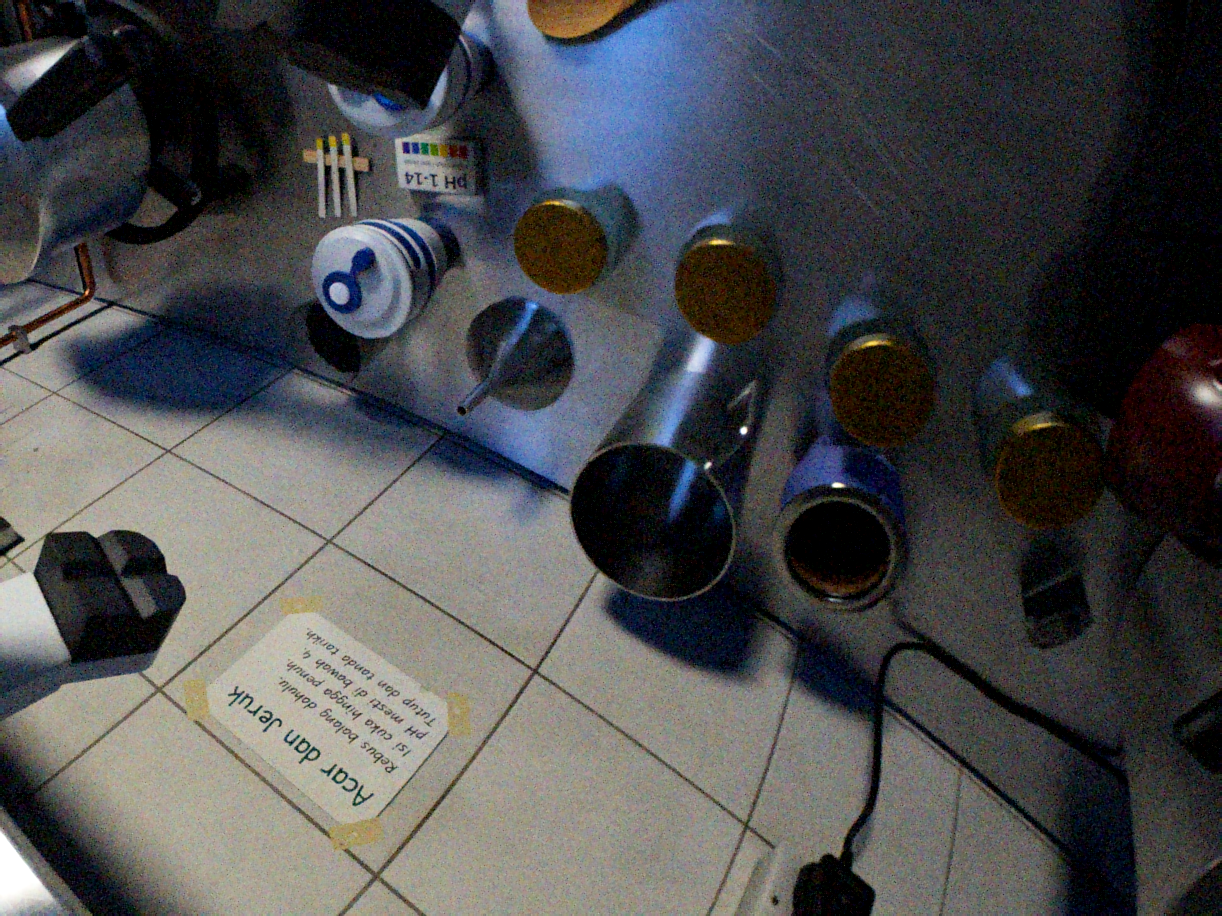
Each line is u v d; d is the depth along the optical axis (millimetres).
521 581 455
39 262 534
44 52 439
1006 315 117
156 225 709
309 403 653
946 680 223
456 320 487
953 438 175
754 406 247
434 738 392
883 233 163
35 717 474
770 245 232
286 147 500
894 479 203
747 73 179
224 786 409
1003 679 178
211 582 522
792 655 340
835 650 311
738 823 288
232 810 397
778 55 157
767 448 306
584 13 231
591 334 388
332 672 443
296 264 591
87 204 509
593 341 390
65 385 771
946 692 225
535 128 319
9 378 813
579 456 460
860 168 156
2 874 160
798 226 209
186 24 470
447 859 342
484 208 396
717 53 186
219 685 457
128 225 671
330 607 482
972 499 175
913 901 196
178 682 468
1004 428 141
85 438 687
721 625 378
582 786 343
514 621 434
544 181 342
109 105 458
